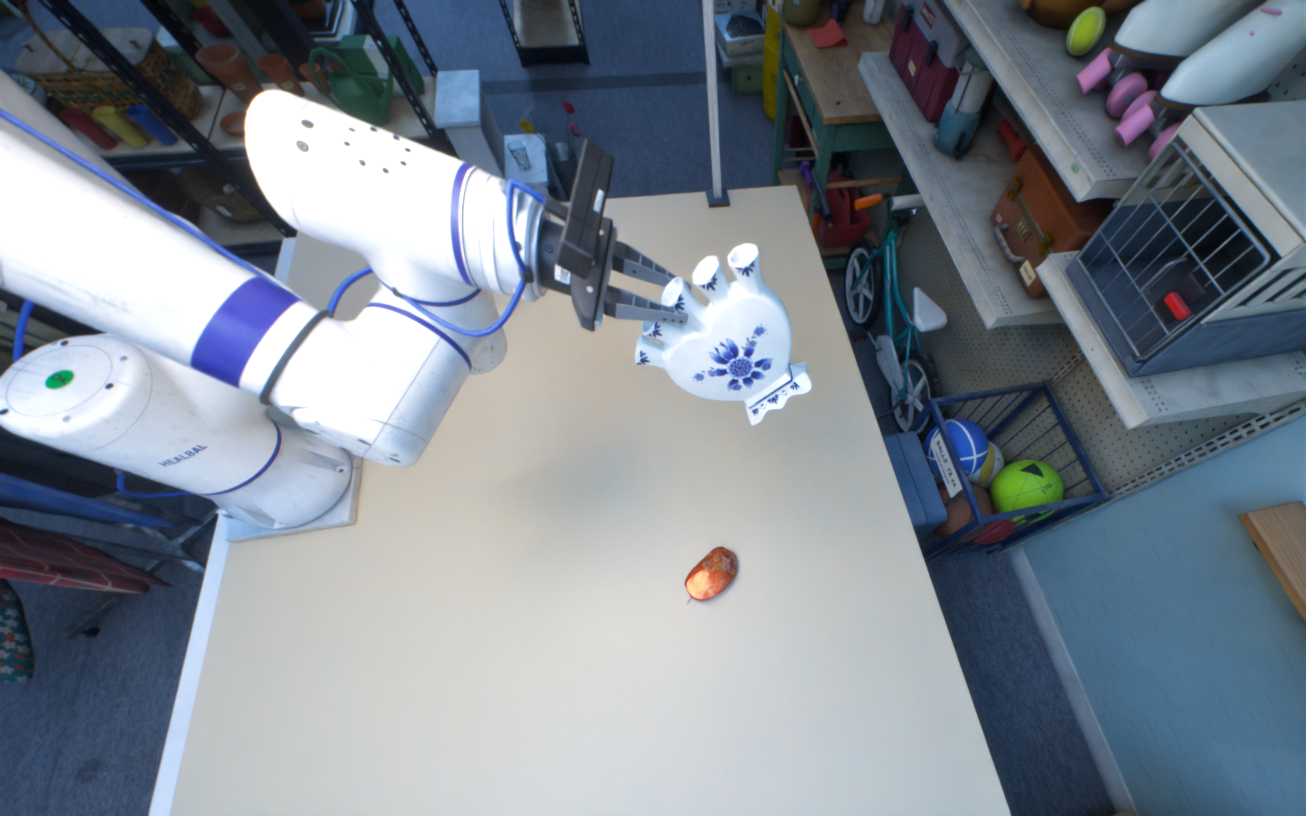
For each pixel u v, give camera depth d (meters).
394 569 0.749
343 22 2.562
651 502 0.823
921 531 1.376
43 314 0.981
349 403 0.380
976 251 1.109
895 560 0.813
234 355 0.336
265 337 0.342
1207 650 1.125
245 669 0.681
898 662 0.749
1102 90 0.847
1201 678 1.152
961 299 1.749
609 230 0.434
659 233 1.073
